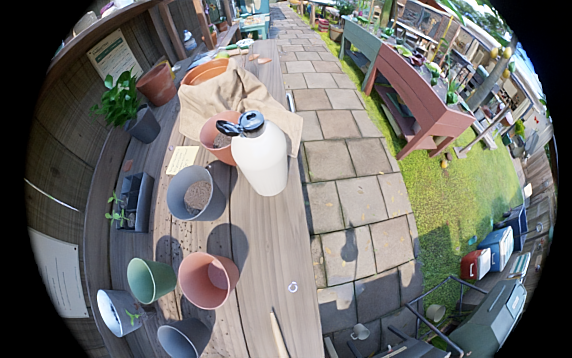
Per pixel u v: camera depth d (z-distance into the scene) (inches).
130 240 9.49
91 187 7.81
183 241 9.93
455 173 50.27
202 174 9.34
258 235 10.30
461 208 44.05
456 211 43.74
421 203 45.65
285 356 6.34
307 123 58.19
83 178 7.27
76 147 5.88
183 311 7.72
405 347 17.05
